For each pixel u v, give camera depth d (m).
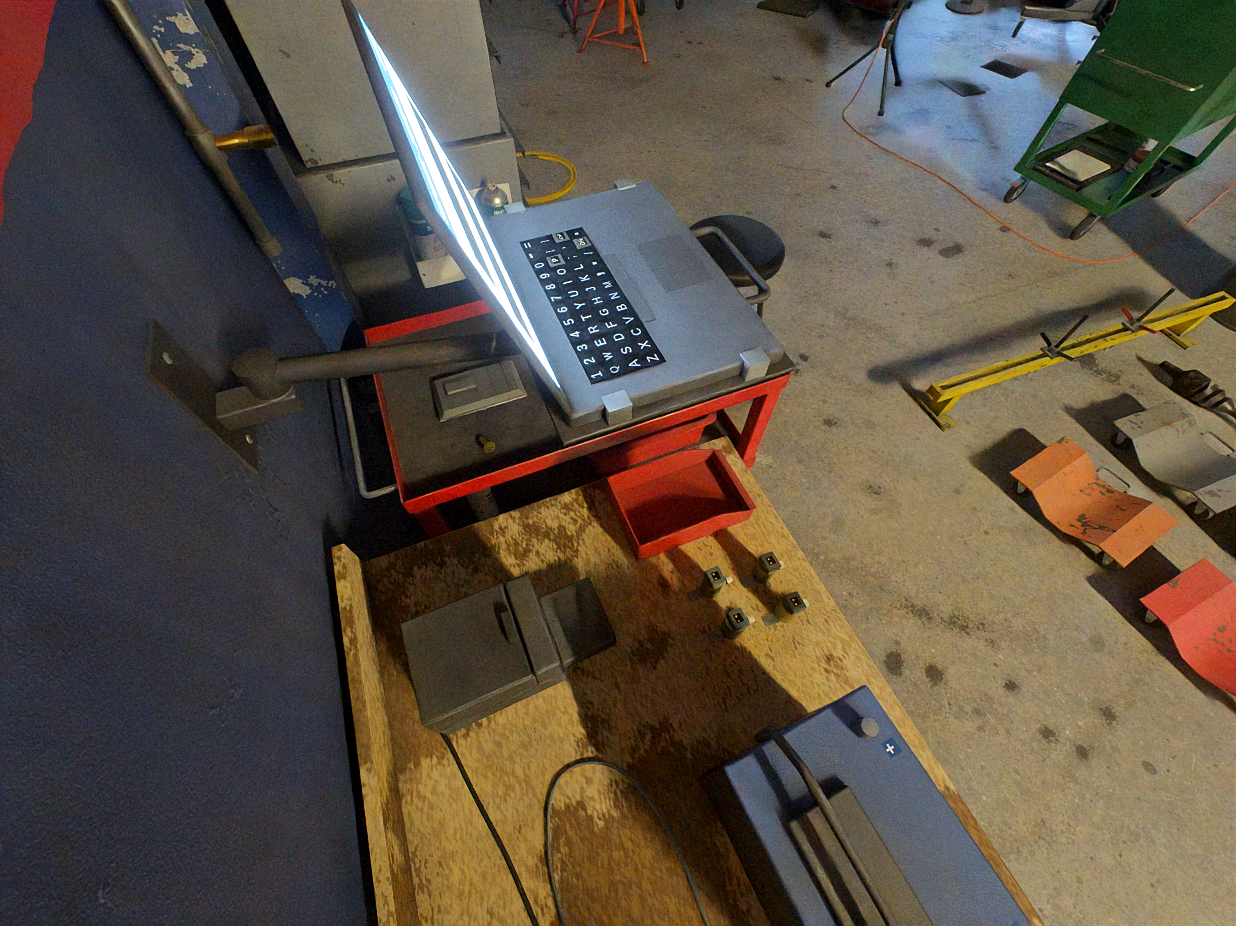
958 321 2.366
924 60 3.823
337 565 0.743
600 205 0.672
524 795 0.657
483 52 1.123
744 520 0.861
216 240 0.790
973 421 2.063
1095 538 1.705
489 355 0.613
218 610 0.487
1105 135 2.938
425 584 0.801
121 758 0.338
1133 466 1.955
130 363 0.484
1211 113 2.251
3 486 0.323
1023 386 2.162
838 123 3.328
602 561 0.824
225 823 0.407
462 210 0.444
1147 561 1.754
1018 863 1.319
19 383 0.360
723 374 0.531
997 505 1.862
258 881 0.422
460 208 0.436
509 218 0.656
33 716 0.294
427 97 1.147
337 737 0.630
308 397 0.964
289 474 0.755
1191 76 2.119
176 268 0.635
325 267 1.066
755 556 0.830
